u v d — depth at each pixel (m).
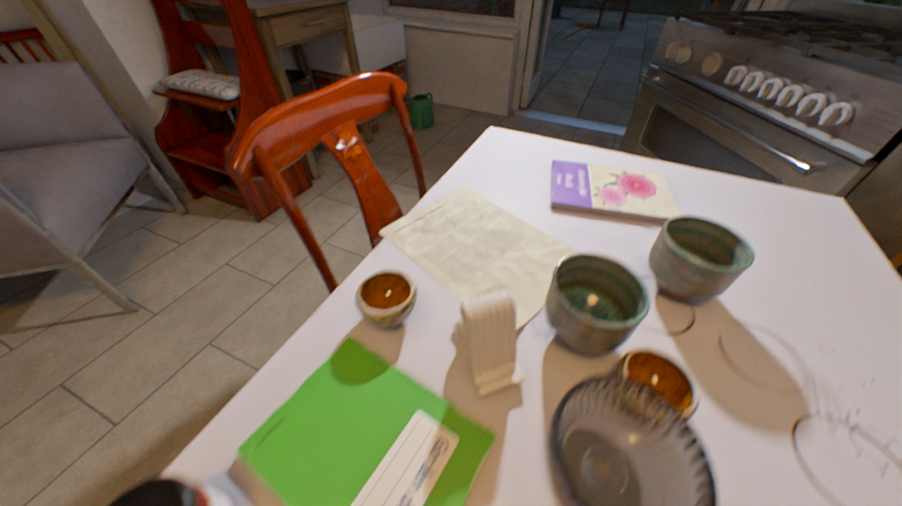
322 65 2.192
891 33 1.052
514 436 0.335
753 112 1.048
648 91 1.460
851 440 0.340
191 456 0.316
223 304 1.302
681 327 0.436
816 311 0.461
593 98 3.140
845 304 0.471
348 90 0.668
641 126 1.528
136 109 1.627
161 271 1.420
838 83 0.823
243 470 0.308
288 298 1.332
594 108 2.949
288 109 0.560
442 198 0.638
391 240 0.546
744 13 1.280
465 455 0.313
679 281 0.422
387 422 0.333
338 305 0.449
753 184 0.706
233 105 1.411
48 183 1.085
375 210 0.755
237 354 1.150
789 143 0.943
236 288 1.362
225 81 1.453
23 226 0.943
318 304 1.314
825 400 0.370
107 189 1.234
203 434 0.330
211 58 1.679
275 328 1.229
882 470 0.320
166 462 0.912
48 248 1.004
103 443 0.941
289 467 0.303
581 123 2.677
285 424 0.329
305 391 0.353
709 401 0.366
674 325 0.438
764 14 1.282
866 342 0.426
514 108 2.818
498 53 2.486
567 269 0.406
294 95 1.802
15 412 0.995
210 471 0.307
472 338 0.341
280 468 0.302
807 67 0.882
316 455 0.310
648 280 0.496
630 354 0.347
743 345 0.419
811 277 0.509
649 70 1.441
